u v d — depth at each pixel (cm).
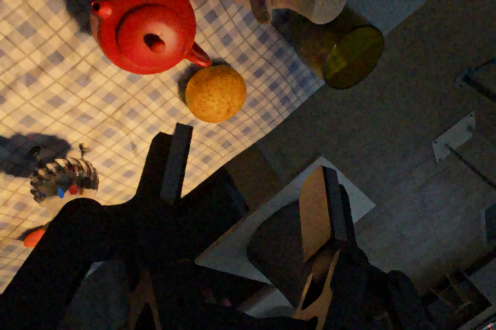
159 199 12.5
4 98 37.4
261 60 48.0
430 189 335.0
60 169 39.4
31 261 9.9
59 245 10.4
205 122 50.6
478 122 292.1
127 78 41.7
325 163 76.3
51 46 36.2
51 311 9.4
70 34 36.3
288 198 78.7
